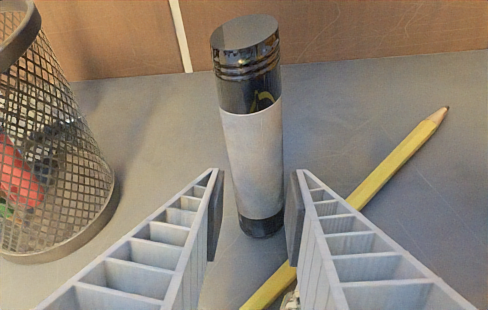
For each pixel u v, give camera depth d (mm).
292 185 114
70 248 209
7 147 208
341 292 62
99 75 313
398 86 215
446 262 153
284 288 162
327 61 246
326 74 238
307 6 226
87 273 72
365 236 81
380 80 222
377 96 216
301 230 101
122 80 303
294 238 103
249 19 123
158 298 74
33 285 208
